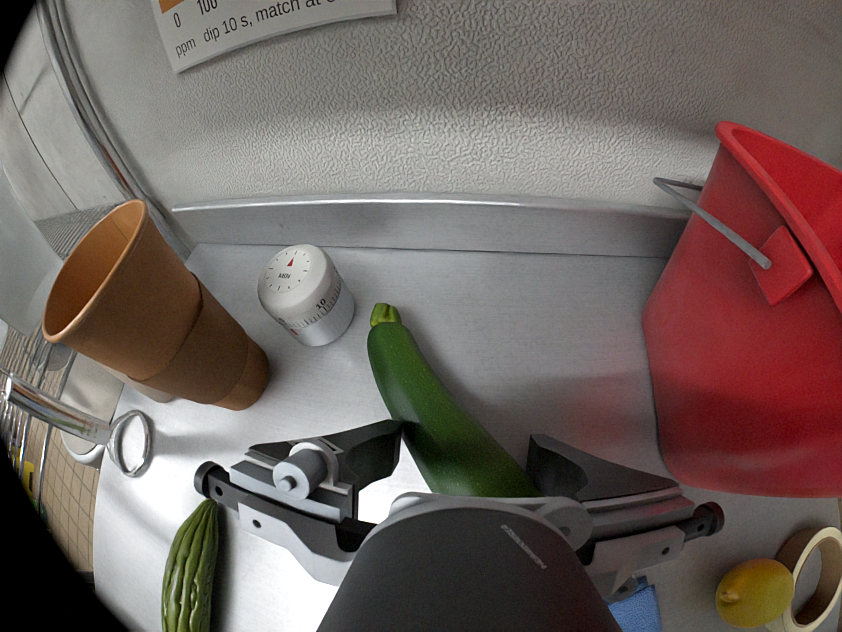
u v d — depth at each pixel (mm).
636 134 188
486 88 168
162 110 142
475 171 219
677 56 139
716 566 93
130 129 143
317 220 236
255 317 209
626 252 267
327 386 180
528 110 179
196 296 114
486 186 230
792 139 165
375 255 261
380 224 241
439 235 252
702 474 110
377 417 171
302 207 223
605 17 128
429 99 173
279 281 164
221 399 130
